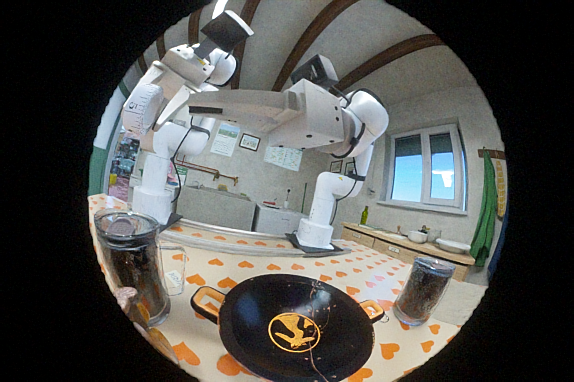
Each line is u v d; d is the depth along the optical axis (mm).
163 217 245
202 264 202
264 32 600
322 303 140
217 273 196
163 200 240
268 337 82
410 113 964
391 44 447
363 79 997
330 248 443
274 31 594
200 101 68
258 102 90
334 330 97
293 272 285
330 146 185
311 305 140
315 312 129
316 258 399
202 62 92
